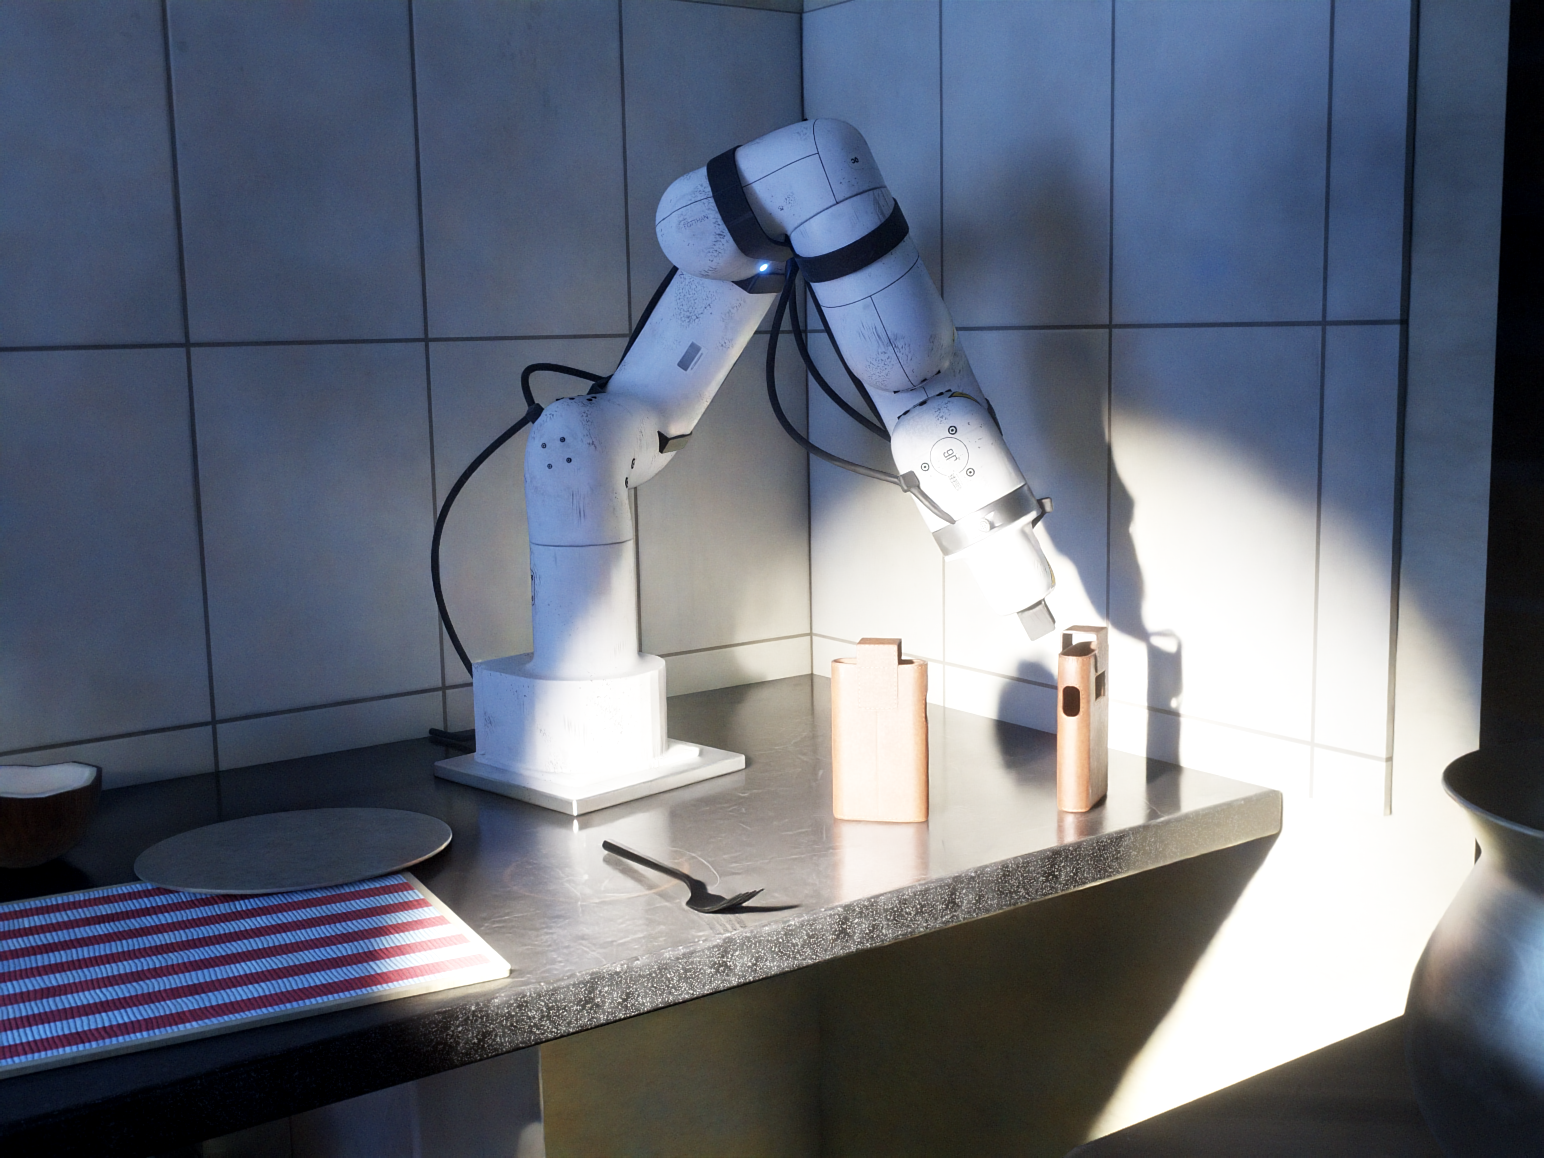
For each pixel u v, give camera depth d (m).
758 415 1.655
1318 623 1.222
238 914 1.026
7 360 1.259
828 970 1.774
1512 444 1.088
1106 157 1.340
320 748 1.433
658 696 1.321
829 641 1.698
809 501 1.701
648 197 1.558
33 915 1.032
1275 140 1.210
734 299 1.355
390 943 0.972
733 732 1.480
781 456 1.676
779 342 1.660
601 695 1.284
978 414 1.204
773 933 1.006
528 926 1.008
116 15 1.277
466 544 1.490
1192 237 1.279
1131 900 1.413
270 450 1.381
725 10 1.584
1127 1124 1.443
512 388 1.499
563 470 1.277
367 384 1.422
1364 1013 1.236
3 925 1.015
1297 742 1.248
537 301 1.504
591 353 1.541
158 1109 0.804
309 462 1.400
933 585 1.561
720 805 1.255
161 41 1.298
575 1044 1.622
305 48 1.362
